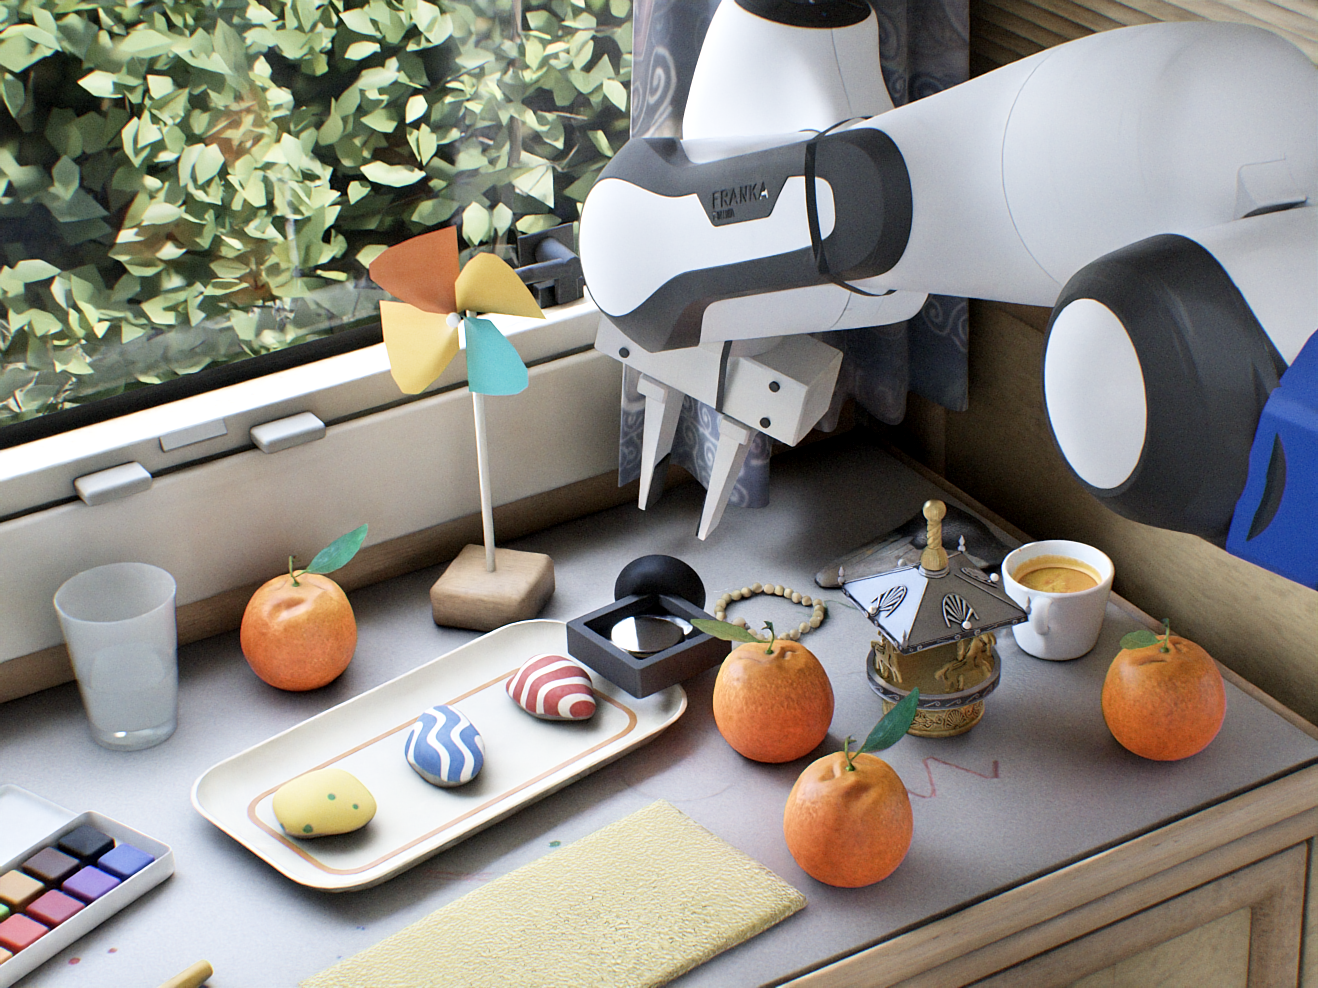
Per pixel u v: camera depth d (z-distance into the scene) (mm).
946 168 1205
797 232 1261
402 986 1468
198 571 1752
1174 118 1094
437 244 1679
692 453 1852
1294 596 1707
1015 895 1531
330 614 1709
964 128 1202
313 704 1721
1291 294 1027
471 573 1791
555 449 1853
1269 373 1007
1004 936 1534
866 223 1224
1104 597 1713
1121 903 1582
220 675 1753
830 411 1898
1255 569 1732
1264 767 1625
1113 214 1123
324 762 1659
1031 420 1894
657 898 1525
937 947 1508
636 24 1707
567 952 1488
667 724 1655
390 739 1678
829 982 1479
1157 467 1024
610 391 1858
